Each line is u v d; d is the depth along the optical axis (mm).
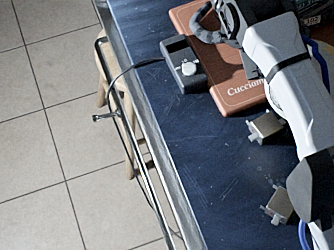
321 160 671
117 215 1911
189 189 1127
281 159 1150
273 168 1141
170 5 1346
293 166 1142
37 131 2072
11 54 2237
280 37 729
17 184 1977
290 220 1090
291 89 707
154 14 1335
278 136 1174
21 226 1906
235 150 1163
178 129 1190
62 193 1956
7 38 2273
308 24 1225
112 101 1896
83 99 2129
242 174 1138
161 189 1949
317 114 694
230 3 760
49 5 2345
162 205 1922
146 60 1261
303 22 1219
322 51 1005
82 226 1898
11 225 1909
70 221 1908
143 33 1310
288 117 736
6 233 1897
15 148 2043
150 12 1338
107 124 2075
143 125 1243
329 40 1262
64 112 2106
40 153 2030
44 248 1868
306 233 1077
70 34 2273
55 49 2241
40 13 2327
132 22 1326
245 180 1131
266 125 1154
